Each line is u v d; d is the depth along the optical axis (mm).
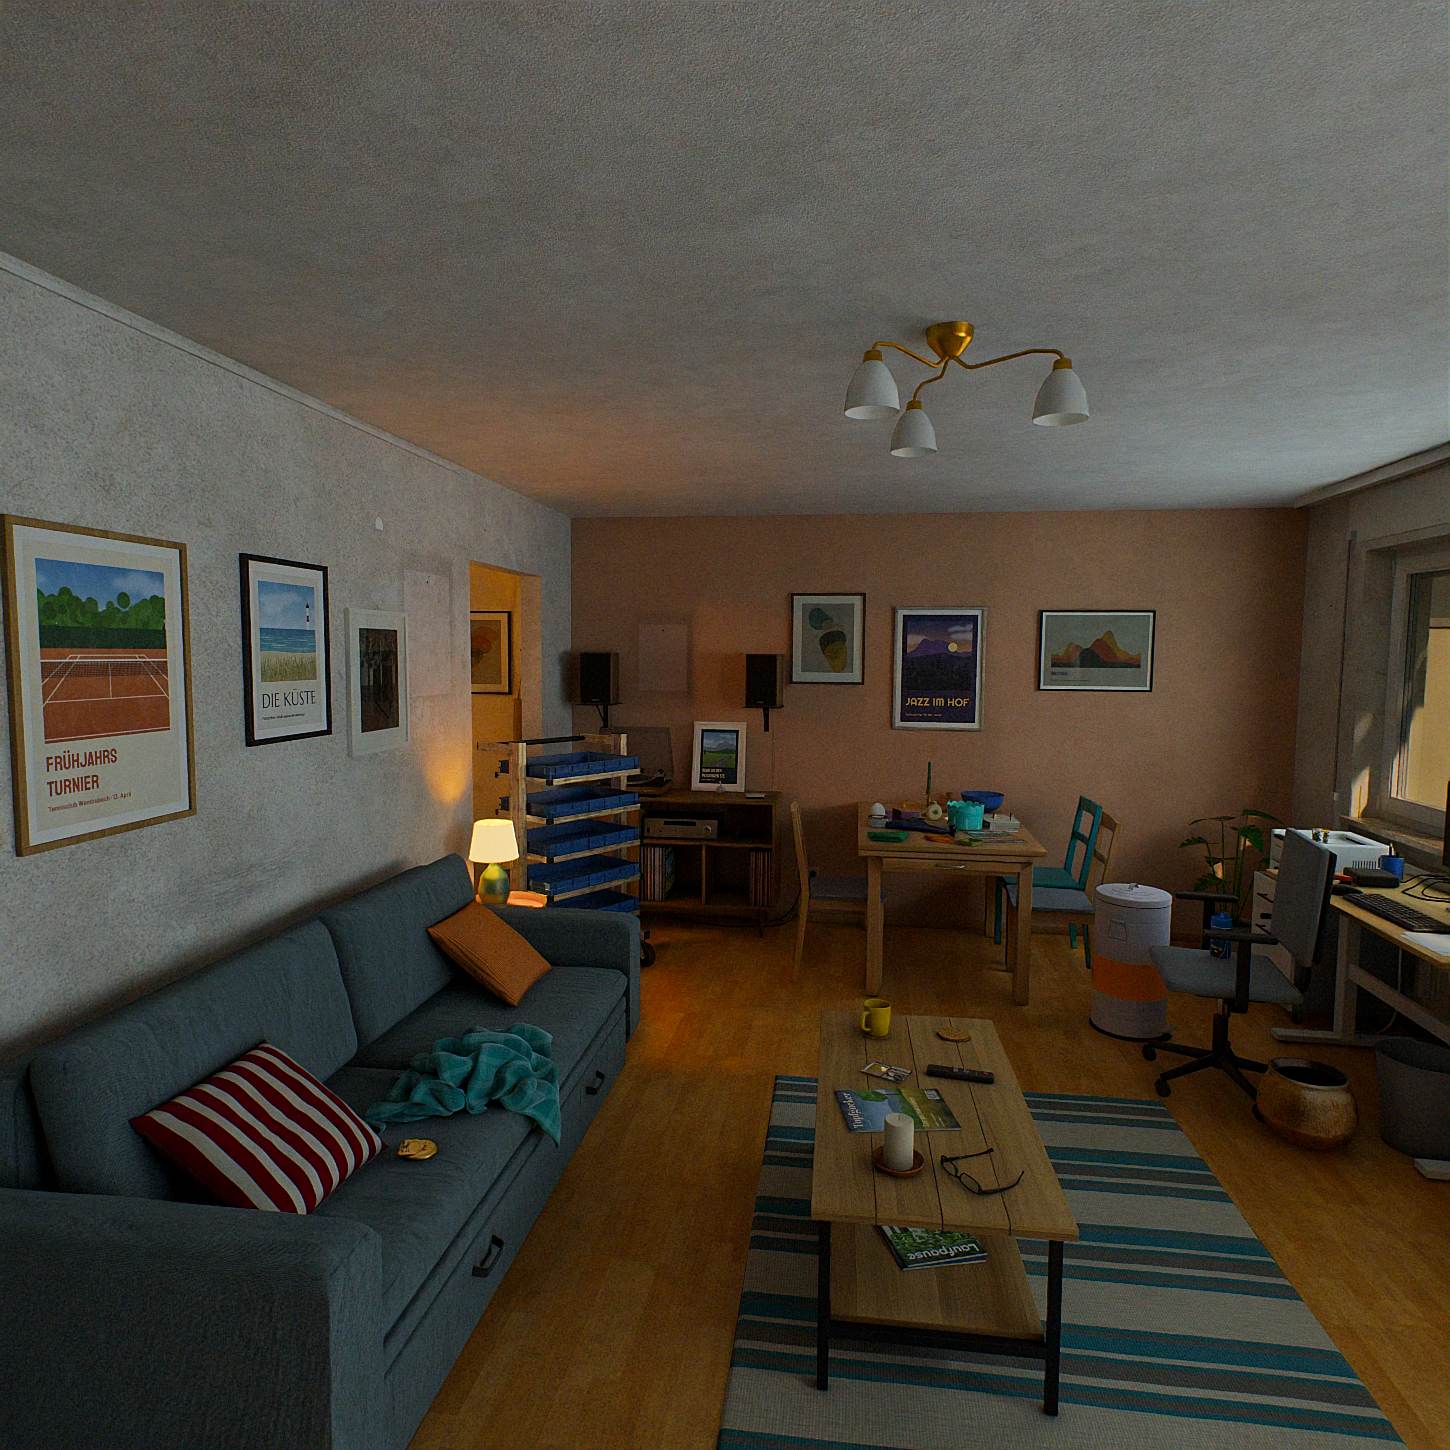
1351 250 1872
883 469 4106
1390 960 4054
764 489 4633
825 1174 2107
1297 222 1752
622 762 4685
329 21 1214
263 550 2778
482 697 5846
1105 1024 4022
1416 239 1824
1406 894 3614
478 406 3104
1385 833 4229
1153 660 5232
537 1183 2598
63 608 2080
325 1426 1568
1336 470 4076
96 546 2166
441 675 3968
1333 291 2081
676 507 5235
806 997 4414
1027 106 1385
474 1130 2328
